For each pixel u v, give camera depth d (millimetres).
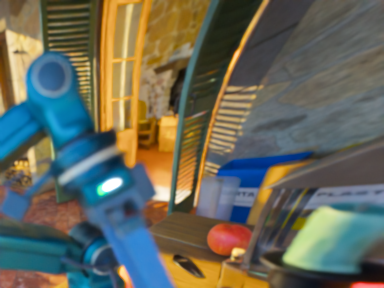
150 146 6298
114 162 212
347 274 315
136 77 3383
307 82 2063
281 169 1667
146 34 7209
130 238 198
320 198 1886
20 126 259
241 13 1950
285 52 2086
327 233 308
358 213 301
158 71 7010
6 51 4620
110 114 3307
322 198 1883
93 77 2997
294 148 2150
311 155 2127
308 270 321
